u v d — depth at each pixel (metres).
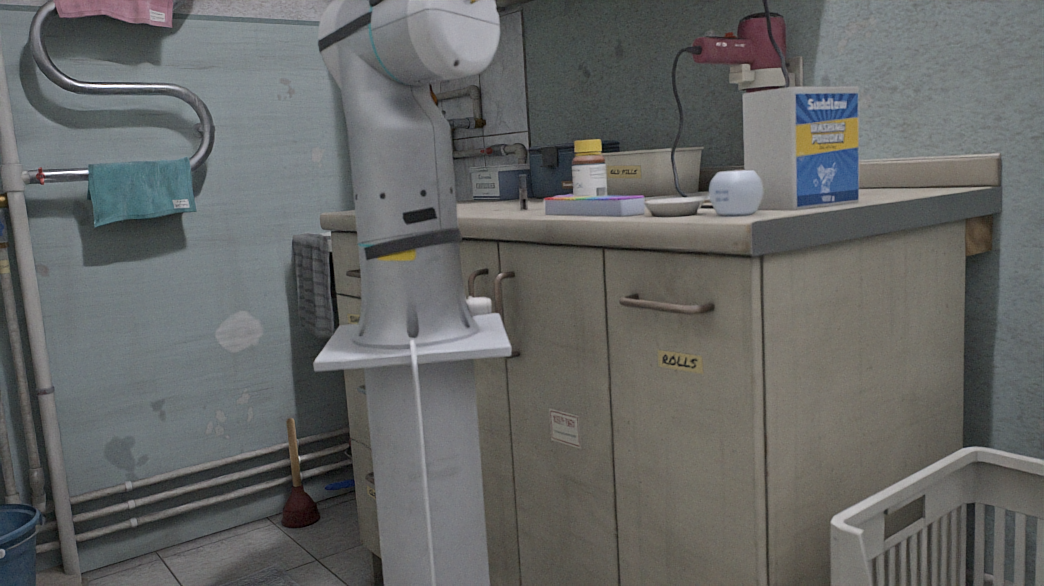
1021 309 1.271
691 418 1.053
